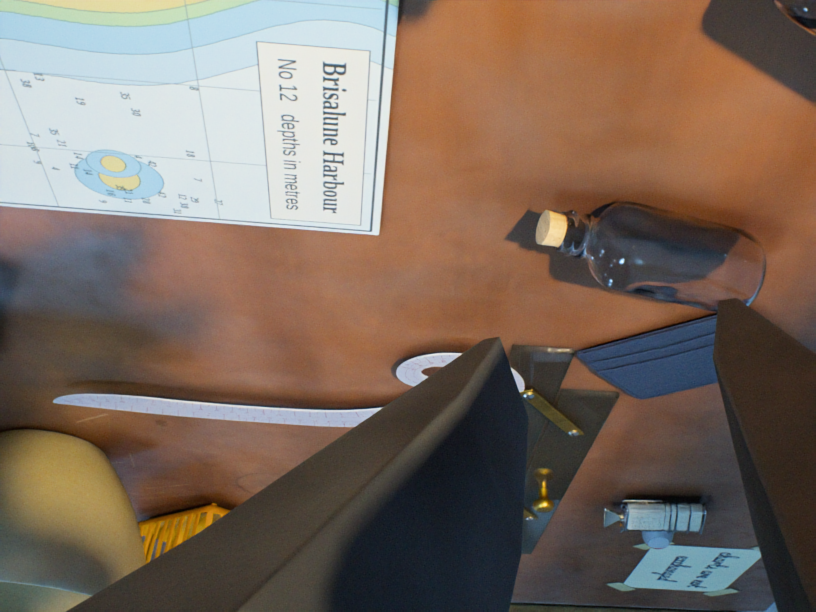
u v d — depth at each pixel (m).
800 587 0.053
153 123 0.470
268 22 0.411
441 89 0.447
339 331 0.649
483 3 0.402
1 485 0.766
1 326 0.668
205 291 0.614
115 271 0.599
